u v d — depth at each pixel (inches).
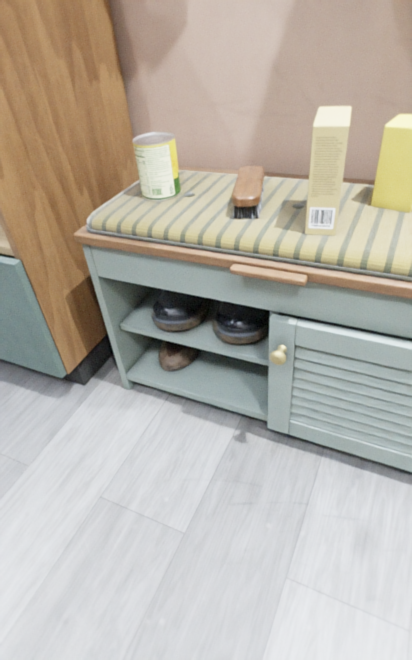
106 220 30.29
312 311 27.16
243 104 35.21
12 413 41.25
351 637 25.40
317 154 22.86
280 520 31.11
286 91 33.27
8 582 29.38
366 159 33.86
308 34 30.42
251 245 26.21
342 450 33.13
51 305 35.65
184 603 27.50
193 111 37.33
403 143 24.92
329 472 33.71
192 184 33.75
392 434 30.12
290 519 31.10
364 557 28.72
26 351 38.69
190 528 31.20
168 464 35.47
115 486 34.32
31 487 34.88
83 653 25.88
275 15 30.55
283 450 35.59
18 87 28.42
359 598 26.91
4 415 41.14
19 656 26.04
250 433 37.17
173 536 30.86
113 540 30.99
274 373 31.04
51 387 43.53
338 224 26.56
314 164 23.23
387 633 25.40
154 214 30.03
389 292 23.56
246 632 26.02
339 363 28.11
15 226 30.63
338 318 26.66
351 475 33.36
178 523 31.56
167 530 31.23
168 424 38.66
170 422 38.81
